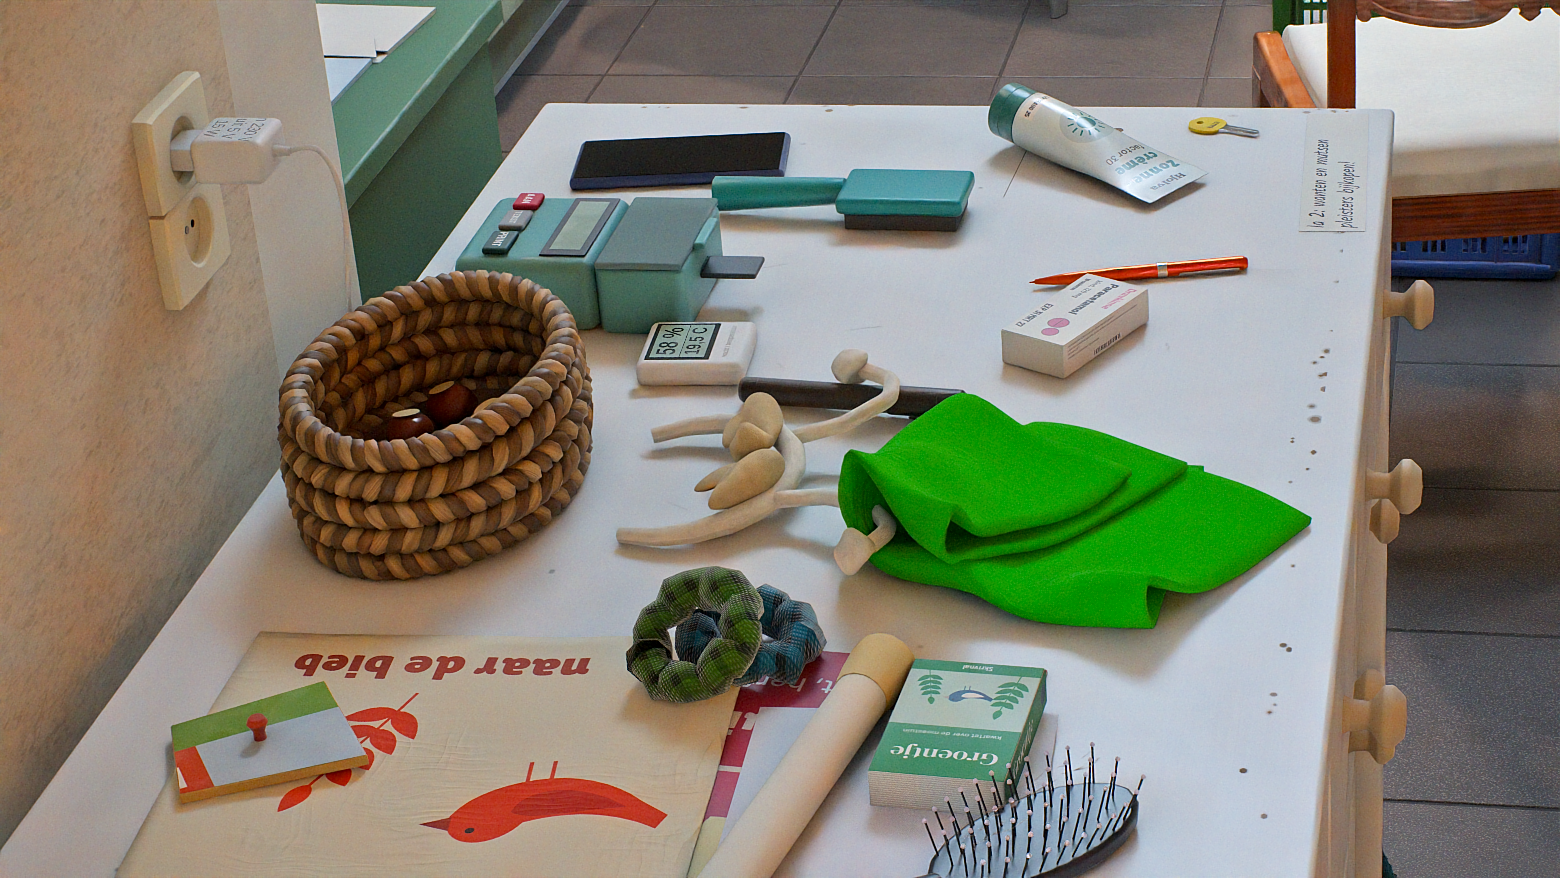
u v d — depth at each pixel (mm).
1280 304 1904
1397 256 3811
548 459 1704
